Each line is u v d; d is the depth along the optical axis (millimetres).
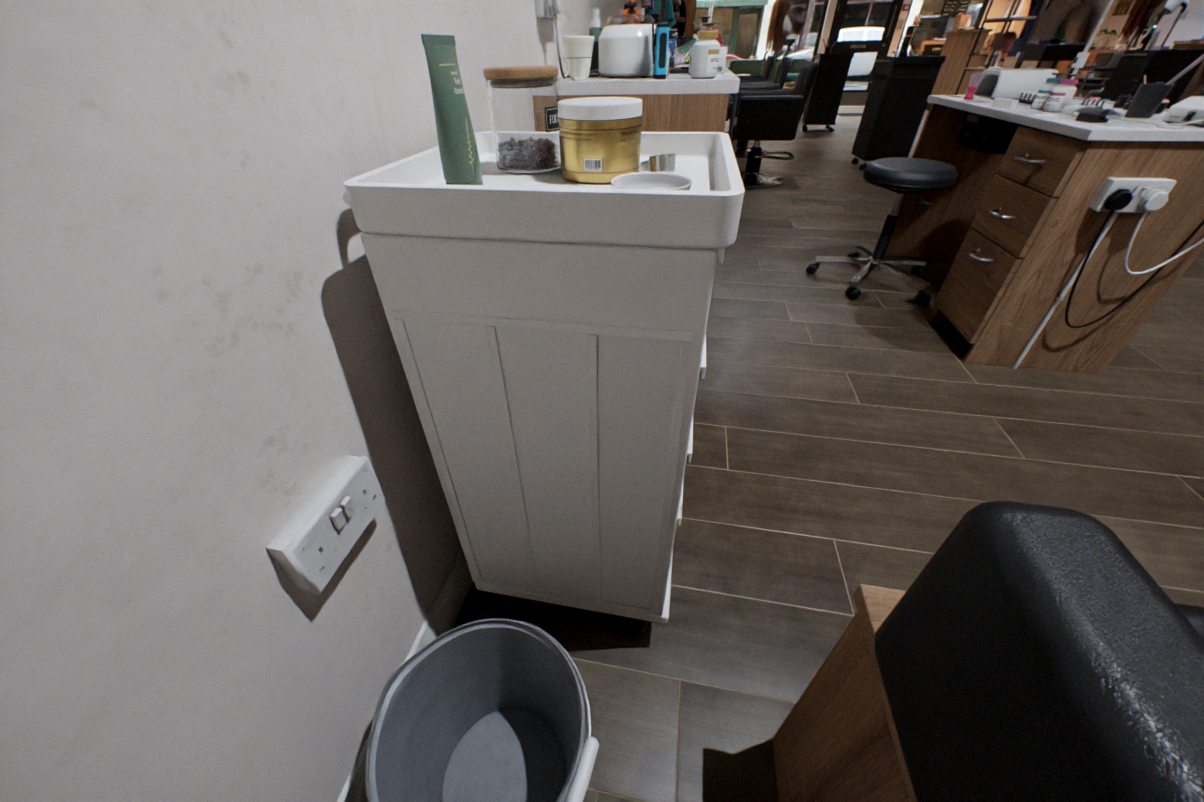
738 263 2525
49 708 323
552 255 460
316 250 518
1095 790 222
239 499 454
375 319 632
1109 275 1438
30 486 302
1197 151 1224
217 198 403
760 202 3495
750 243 2776
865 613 503
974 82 1894
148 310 359
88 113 311
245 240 433
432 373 590
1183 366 1652
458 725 781
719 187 538
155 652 390
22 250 287
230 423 436
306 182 495
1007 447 1344
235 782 483
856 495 1213
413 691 668
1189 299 2068
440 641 689
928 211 2375
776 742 766
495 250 469
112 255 333
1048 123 1388
